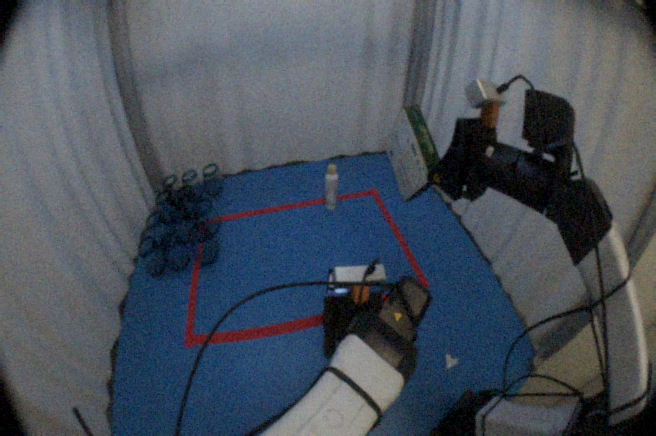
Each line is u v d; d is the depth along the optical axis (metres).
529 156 0.169
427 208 0.822
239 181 0.896
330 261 0.642
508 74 0.434
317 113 0.888
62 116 0.192
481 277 0.596
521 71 0.388
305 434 0.087
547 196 0.150
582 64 0.173
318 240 0.695
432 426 0.327
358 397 0.119
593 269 0.079
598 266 0.064
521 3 0.283
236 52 0.646
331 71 0.808
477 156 0.226
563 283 0.330
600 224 0.073
